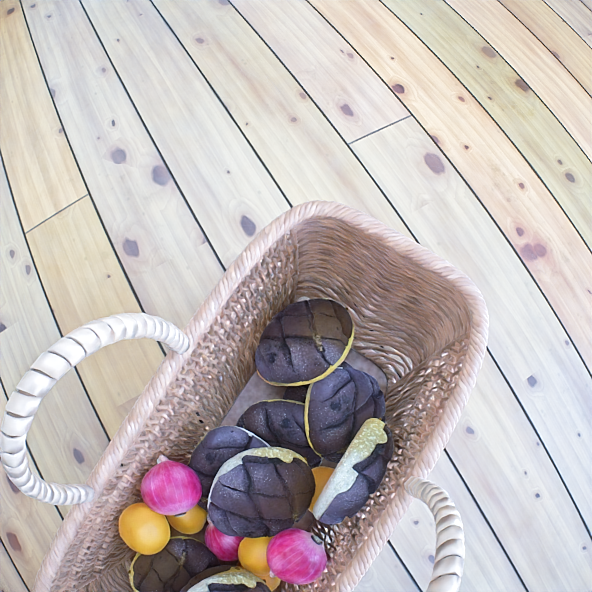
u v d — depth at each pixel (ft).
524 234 2.391
